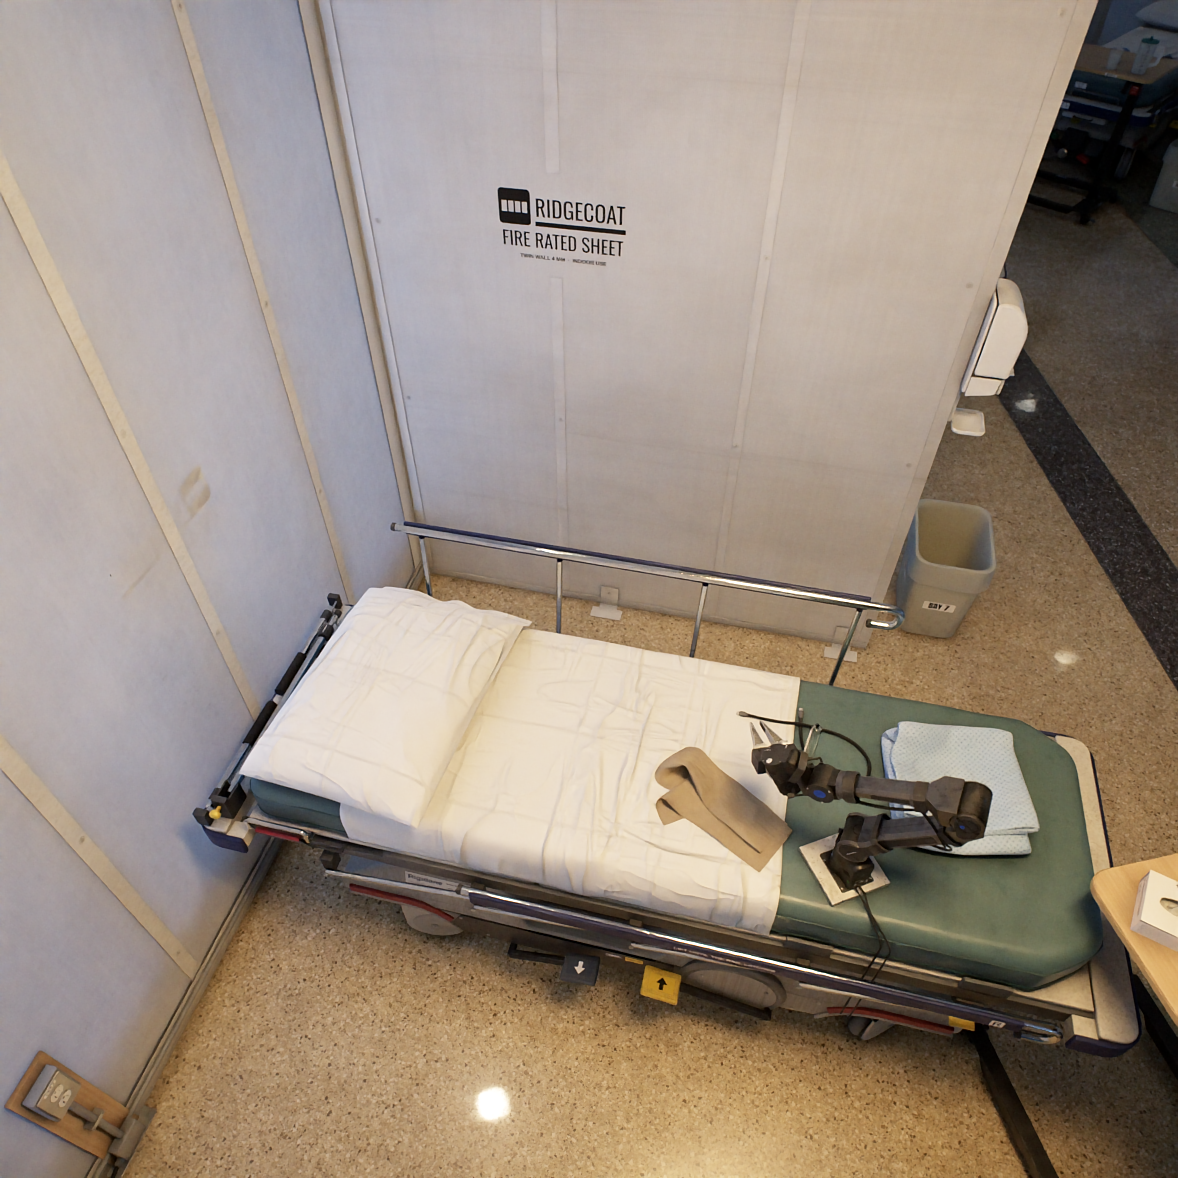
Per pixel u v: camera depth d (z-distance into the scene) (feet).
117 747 6.304
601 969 8.159
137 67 5.389
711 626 11.103
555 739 7.014
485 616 7.473
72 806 5.953
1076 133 20.529
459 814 6.544
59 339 5.163
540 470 10.038
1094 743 9.865
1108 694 10.338
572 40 6.818
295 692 6.860
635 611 11.286
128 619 6.183
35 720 5.496
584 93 7.071
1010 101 6.423
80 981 6.354
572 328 8.627
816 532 9.733
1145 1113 7.325
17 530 5.112
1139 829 9.127
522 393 9.329
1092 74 19.522
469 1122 7.298
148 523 6.208
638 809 6.577
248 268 6.830
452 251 8.347
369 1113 7.347
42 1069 6.060
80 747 5.932
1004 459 13.447
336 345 8.402
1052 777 6.763
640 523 10.261
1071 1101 7.389
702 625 11.115
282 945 8.325
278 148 6.949
